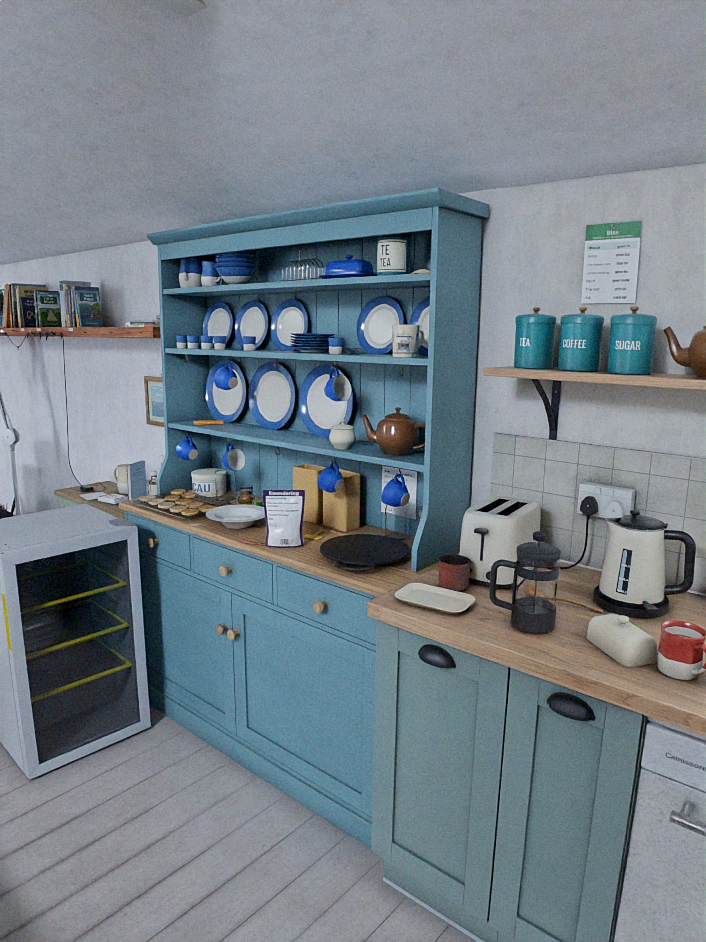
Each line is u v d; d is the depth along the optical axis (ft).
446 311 6.018
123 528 7.753
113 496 10.292
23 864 6.132
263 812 6.974
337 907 5.776
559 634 4.747
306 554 6.712
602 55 4.387
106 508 9.884
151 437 10.703
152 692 8.882
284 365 8.288
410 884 5.868
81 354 11.838
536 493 6.374
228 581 7.388
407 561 6.549
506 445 6.509
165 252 8.354
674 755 3.927
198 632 7.996
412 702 5.276
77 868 6.120
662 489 5.591
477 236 6.254
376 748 5.587
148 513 8.181
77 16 5.557
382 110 5.638
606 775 4.228
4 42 6.198
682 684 4.048
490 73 4.863
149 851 6.375
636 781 4.166
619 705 4.029
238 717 7.673
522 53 4.589
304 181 7.123
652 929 4.183
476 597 5.414
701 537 5.436
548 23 4.277
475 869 5.068
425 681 5.154
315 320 7.832
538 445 6.286
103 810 6.923
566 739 4.414
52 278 12.169
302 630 6.689
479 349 6.577
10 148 8.367
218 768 7.689
